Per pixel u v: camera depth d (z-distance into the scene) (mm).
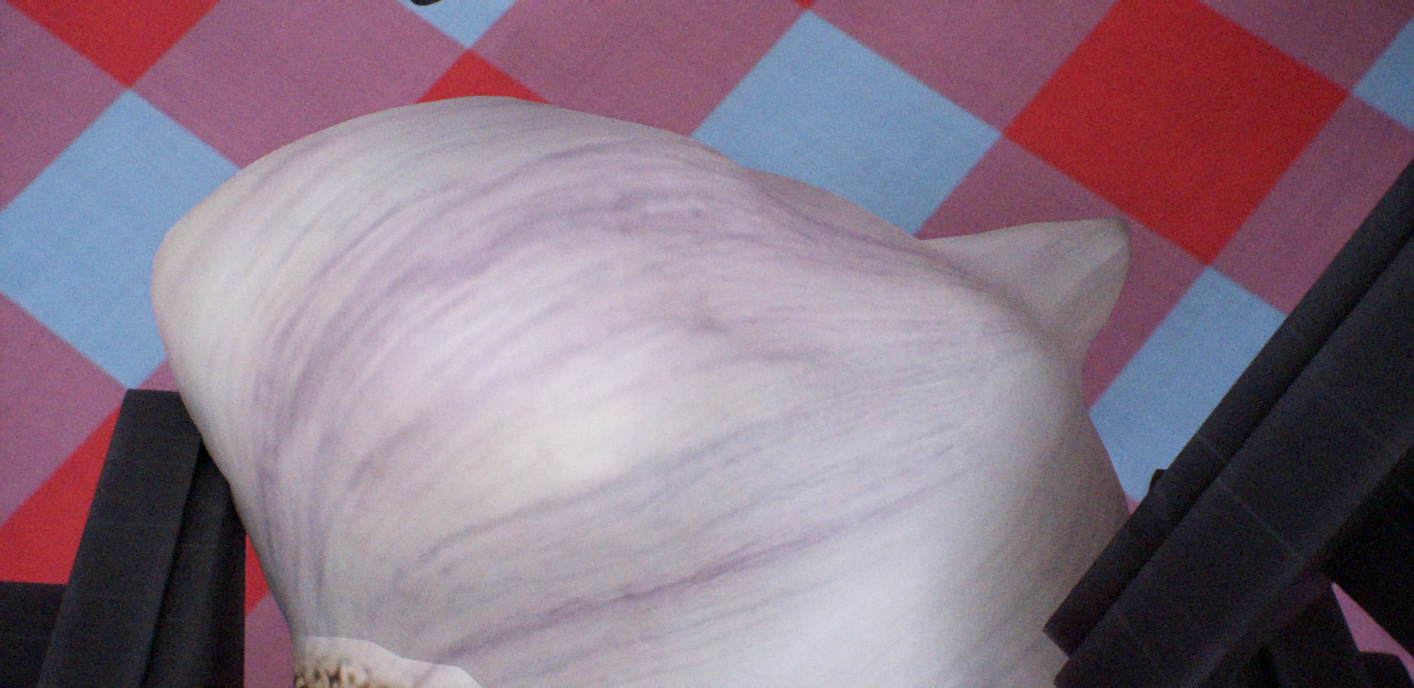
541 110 170
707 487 154
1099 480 172
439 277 154
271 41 362
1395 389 112
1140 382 334
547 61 359
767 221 164
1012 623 161
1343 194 344
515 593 156
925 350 166
